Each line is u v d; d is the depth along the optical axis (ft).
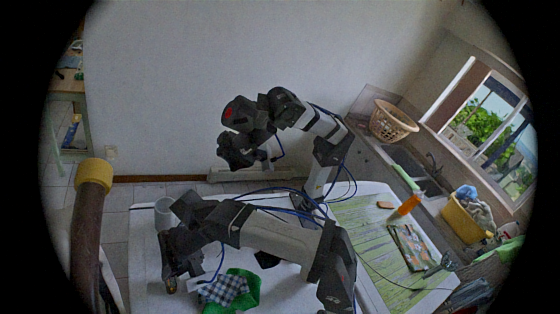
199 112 5.010
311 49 4.939
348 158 7.089
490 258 2.993
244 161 1.771
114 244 4.361
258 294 2.002
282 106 1.447
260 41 4.374
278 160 7.443
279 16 4.142
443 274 3.221
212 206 1.538
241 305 1.879
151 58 3.780
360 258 2.840
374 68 6.080
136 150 5.030
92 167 0.586
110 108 4.080
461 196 4.716
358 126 6.841
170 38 3.677
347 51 5.335
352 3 4.453
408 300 2.610
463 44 5.726
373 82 6.476
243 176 6.990
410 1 4.863
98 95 3.798
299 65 5.130
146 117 4.561
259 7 3.884
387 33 5.353
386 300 2.498
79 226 0.473
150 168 5.585
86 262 0.430
